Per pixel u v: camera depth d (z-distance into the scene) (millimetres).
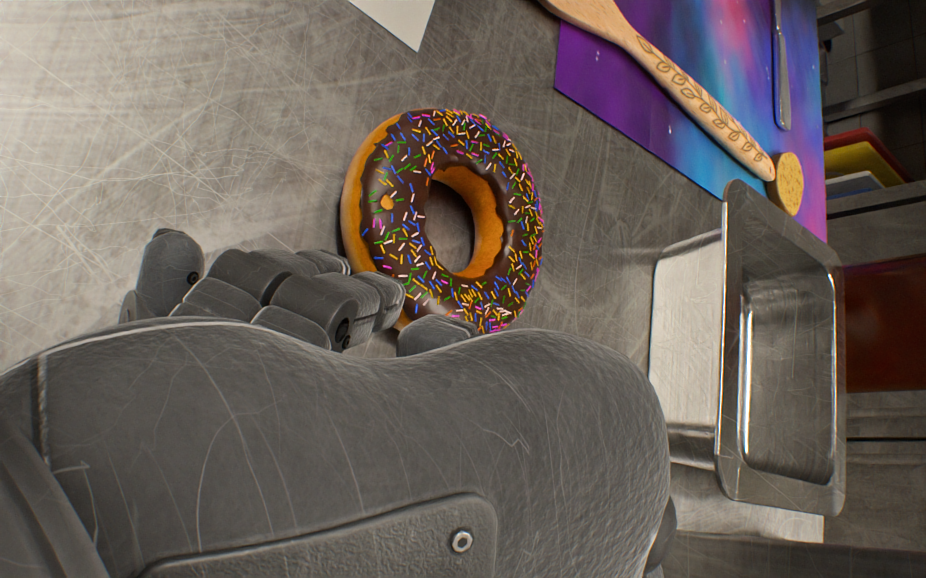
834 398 463
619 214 441
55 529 59
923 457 1438
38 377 70
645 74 480
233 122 285
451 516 82
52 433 67
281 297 178
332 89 318
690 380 406
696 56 530
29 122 235
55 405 68
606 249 428
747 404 502
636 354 434
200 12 281
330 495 75
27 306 228
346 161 318
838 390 467
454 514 82
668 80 478
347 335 186
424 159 303
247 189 285
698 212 502
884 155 2002
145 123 262
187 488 69
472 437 85
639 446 98
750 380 506
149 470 68
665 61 477
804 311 495
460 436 85
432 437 83
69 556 58
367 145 302
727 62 562
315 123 310
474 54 379
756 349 511
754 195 423
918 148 2293
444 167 318
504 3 400
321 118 312
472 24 381
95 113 250
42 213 235
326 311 175
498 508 86
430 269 299
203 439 71
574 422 92
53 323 233
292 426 75
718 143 532
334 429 77
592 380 96
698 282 421
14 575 53
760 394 499
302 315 176
